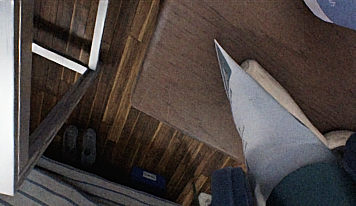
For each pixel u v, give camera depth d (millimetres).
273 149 58
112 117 1160
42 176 832
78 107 1111
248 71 125
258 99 72
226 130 164
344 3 89
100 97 1094
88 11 892
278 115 64
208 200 1566
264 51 135
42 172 843
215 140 168
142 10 910
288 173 56
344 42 137
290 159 56
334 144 163
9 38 274
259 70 125
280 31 130
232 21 124
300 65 142
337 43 137
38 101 1074
